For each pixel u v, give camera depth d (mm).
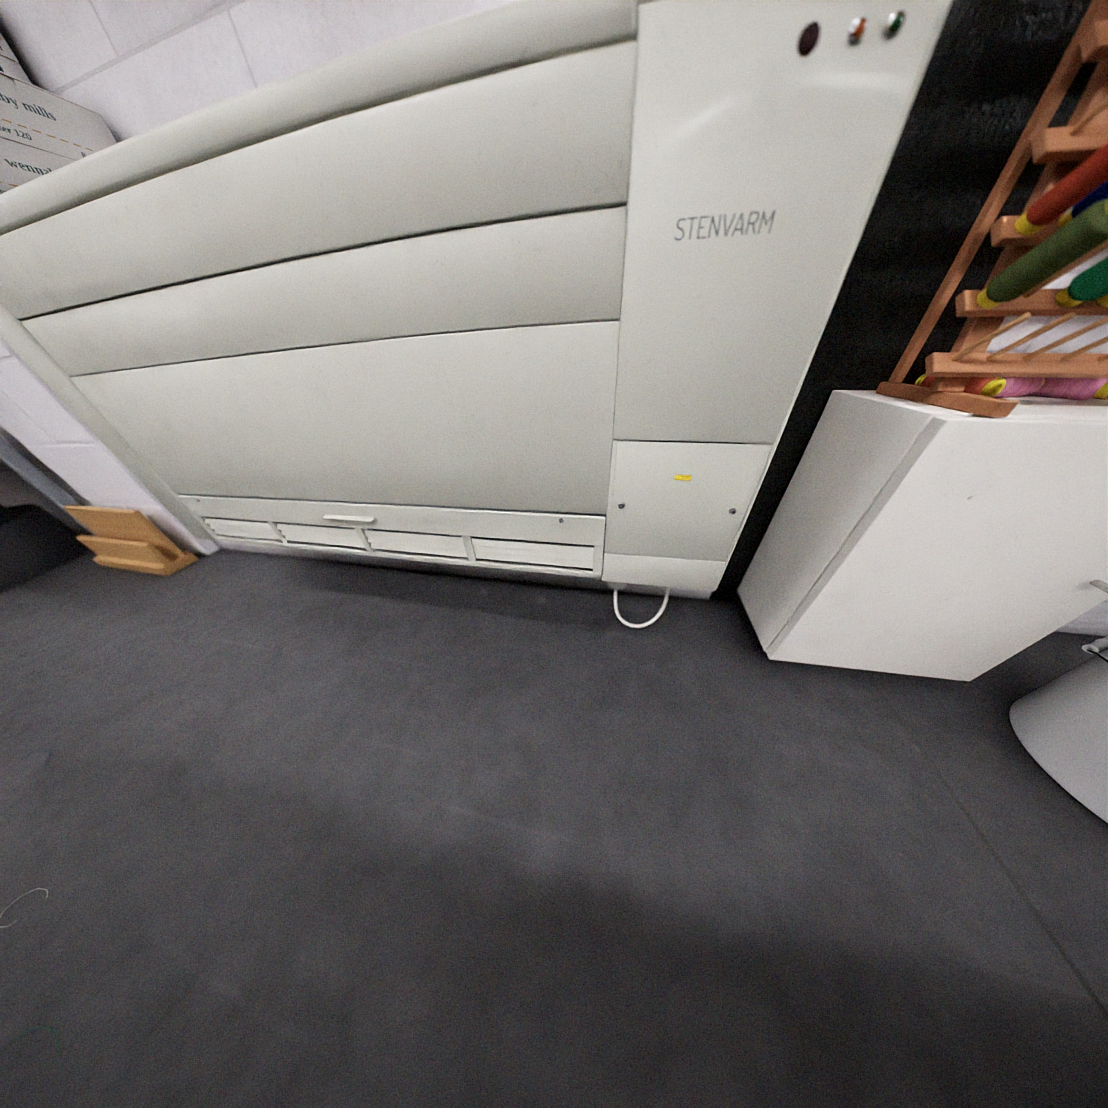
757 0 162
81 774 466
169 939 321
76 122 354
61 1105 237
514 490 428
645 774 448
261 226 283
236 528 635
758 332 263
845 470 393
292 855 383
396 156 236
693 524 403
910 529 342
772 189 208
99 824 411
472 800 431
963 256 289
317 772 466
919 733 465
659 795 425
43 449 843
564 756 476
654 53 181
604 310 279
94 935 322
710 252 237
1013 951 283
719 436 326
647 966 299
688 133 200
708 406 310
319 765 475
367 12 293
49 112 334
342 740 507
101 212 299
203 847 390
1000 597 372
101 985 293
